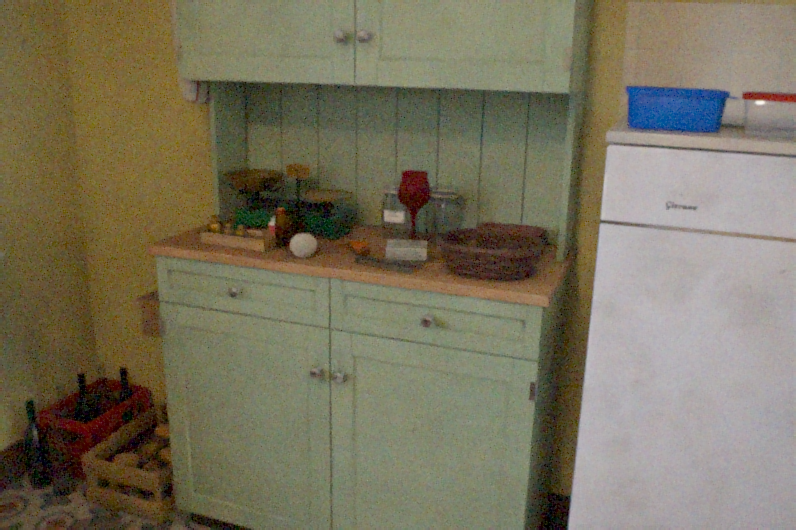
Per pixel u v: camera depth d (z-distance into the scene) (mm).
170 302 1894
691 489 1365
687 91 1256
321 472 1853
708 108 1260
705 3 1670
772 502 1316
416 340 1661
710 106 1258
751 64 1667
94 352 2626
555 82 1545
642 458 1384
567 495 2115
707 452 1336
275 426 1876
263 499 1955
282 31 1743
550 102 1839
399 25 1640
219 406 1926
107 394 2672
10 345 2261
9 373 2268
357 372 1746
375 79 1685
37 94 2247
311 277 1716
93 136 2394
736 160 1195
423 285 1607
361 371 1742
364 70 1689
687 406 1328
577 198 1890
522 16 1541
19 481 2327
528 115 1872
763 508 1324
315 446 1838
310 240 1753
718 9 1663
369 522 1849
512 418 1625
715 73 1700
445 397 1679
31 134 2245
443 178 1990
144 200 2384
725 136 1225
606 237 1304
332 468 1837
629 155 1254
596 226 1891
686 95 1259
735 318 1259
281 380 1832
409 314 1658
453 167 1972
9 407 2282
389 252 1739
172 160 2305
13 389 2290
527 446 1630
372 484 1815
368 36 1640
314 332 1752
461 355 1631
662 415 1349
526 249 1579
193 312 1868
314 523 1904
